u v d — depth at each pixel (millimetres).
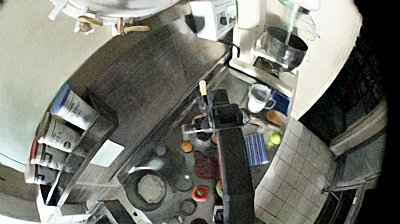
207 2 315
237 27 589
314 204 595
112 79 355
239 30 598
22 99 135
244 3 409
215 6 329
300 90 938
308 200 684
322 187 640
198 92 724
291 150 1112
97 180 522
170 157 652
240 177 168
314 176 794
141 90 475
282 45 434
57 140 195
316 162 861
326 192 555
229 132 216
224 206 157
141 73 429
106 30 248
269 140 553
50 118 179
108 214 576
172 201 549
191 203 521
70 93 202
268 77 676
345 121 732
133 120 529
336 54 284
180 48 495
